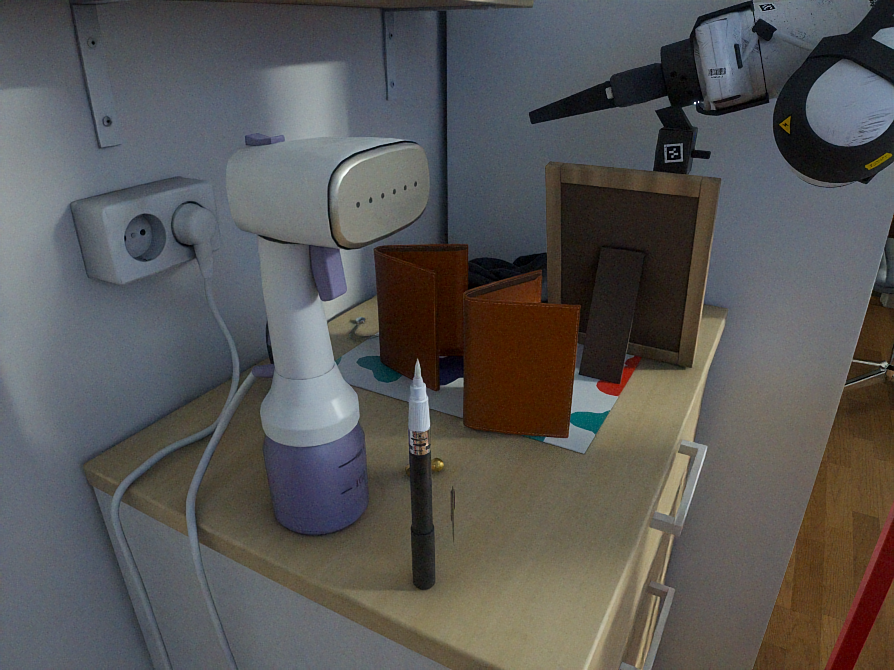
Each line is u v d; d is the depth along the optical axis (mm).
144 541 535
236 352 597
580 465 529
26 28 437
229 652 503
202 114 589
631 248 633
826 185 566
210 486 506
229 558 470
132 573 524
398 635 392
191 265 616
